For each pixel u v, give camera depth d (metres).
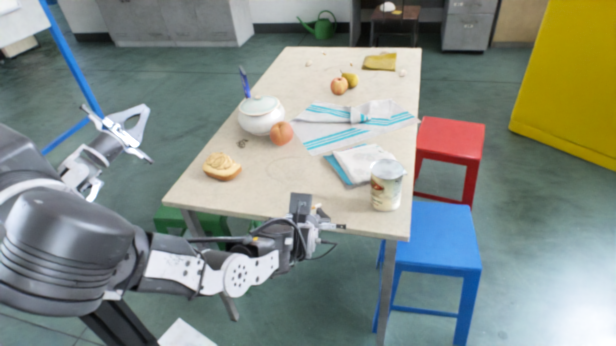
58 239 0.289
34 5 1.957
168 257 0.398
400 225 0.862
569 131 2.065
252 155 1.146
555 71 1.983
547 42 1.950
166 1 3.966
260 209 0.951
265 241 0.567
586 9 1.744
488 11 3.070
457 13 3.147
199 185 1.053
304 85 1.503
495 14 3.362
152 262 0.381
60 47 2.158
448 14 3.173
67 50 2.184
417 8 3.145
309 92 1.449
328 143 1.155
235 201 0.985
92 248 0.305
